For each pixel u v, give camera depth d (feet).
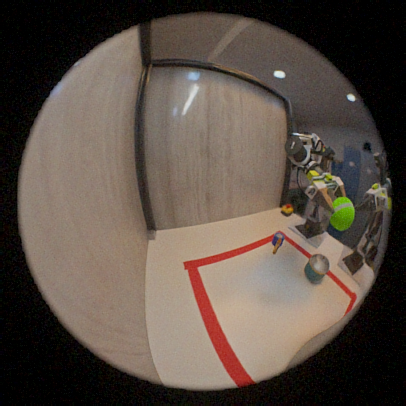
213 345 0.397
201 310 0.743
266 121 1.816
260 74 2.239
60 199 0.191
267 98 1.613
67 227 0.218
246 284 0.986
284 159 2.296
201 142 1.652
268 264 1.197
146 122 1.289
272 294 0.799
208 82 1.262
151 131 1.367
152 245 1.575
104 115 0.436
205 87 1.295
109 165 0.649
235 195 2.182
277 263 1.180
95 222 0.445
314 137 0.668
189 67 1.042
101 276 0.355
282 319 0.492
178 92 1.231
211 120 1.559
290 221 2.096
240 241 1.681
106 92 0.335
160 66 0.884
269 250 1.427
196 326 0.583
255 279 1.028
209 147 1.717
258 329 0.480
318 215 1.333
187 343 0.412
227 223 2.184
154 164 1.559
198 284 1.027
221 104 1.487
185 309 0.746
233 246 1.587
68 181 0.241
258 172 2.171
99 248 0.429
